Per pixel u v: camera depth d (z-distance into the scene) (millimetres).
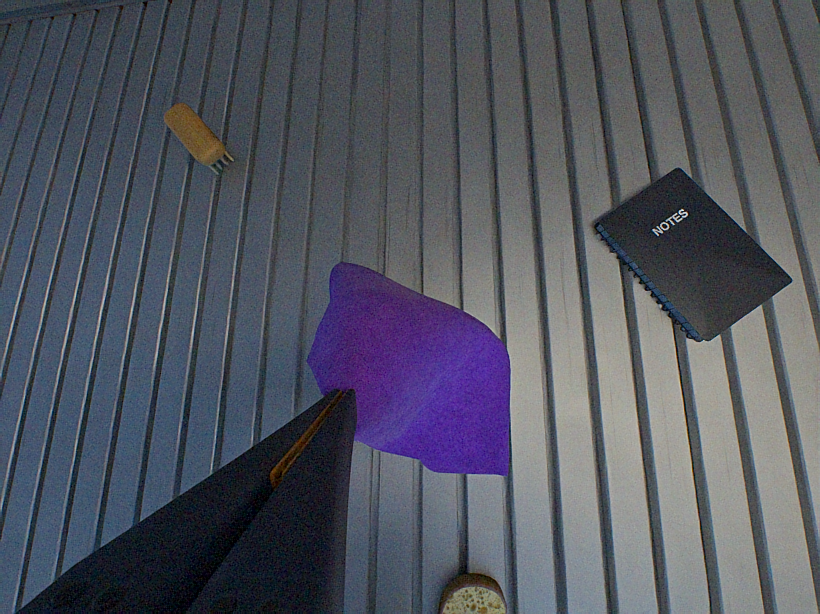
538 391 289
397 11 390
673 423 272
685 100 328
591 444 276
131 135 399
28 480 326
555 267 309
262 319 332
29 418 339
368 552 280
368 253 333
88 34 446
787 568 243
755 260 279
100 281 362
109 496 313
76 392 339
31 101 432
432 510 279
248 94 391
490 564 267
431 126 354
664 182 301
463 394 287
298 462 92
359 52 384
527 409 287
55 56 444
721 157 311
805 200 295
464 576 263
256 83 393
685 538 255
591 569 258
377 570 275
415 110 361
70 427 332
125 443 322
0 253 387
